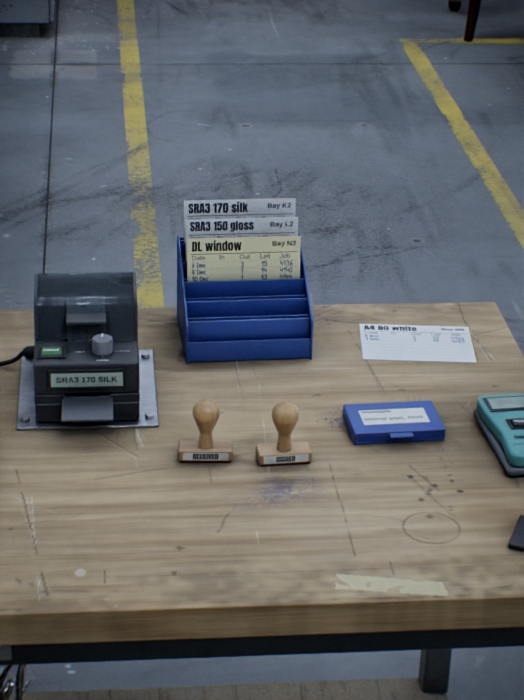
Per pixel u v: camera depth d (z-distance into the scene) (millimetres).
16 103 5655
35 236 4619
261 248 2128
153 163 5168
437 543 1748
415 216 4834
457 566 1710
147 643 1688
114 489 1826
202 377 2071
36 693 2487
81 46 6283
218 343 2096
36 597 1640
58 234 4636
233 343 2099
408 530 1769
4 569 1682
